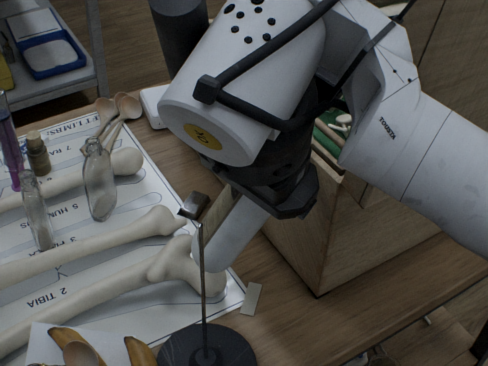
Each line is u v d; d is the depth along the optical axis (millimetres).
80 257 762
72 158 947
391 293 763
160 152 965
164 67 2674
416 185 328
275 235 799
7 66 2099
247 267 791
